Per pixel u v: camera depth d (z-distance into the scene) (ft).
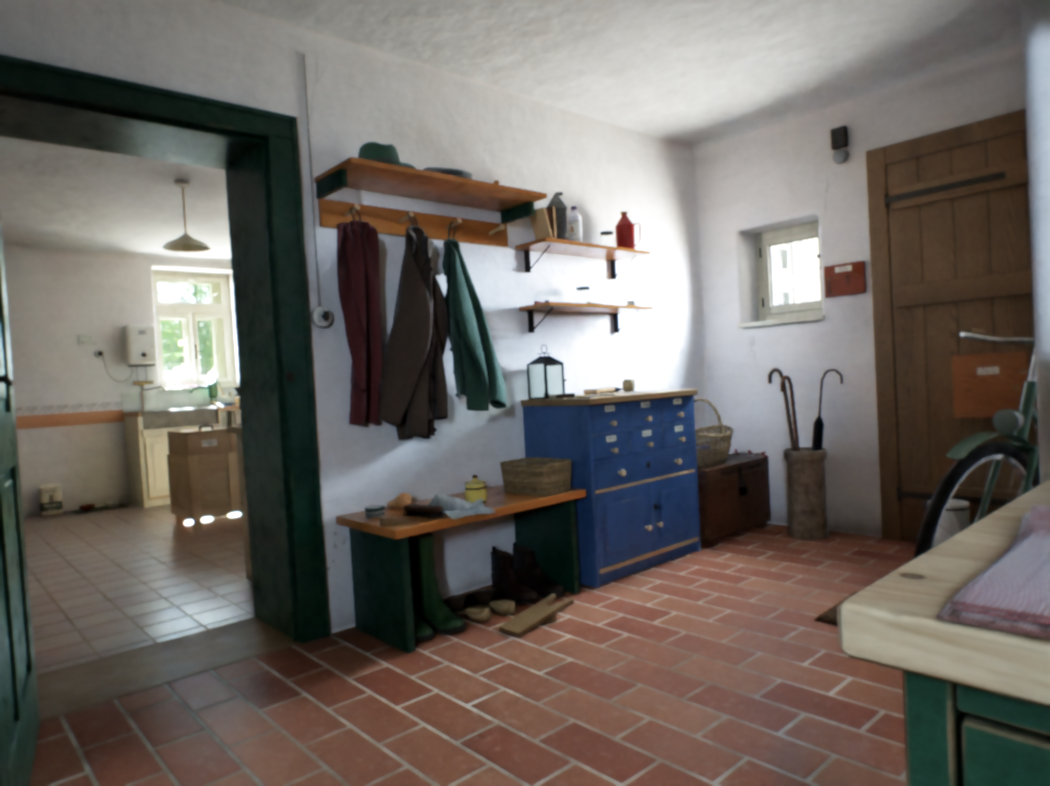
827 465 12.943
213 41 8.156
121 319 21.643
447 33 9.234
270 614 9.399
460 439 10.466
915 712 1.068
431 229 10.076
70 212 16.768
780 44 10.077
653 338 13.629
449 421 10.337
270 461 9.071
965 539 1.373
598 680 7.182
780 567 10.818
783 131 13.178
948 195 10.996
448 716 6.588
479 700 6.890
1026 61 2.138
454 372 9.882
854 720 6.078
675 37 9.697
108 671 8.124
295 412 8.678
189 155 8.996
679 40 9.792
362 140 9.448
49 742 6.477
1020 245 10.382
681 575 10.698
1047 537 1.285
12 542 5.959
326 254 9.071
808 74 11.182
